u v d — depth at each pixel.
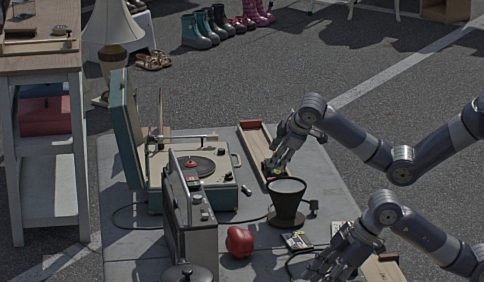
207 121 5.647
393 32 7.259
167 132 3.397
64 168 4.766
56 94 4.517
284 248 2.742
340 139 2.727
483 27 7.393
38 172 4.724
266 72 6.430
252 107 5.847
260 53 6.801
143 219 2.902
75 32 4.472
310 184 3.115
